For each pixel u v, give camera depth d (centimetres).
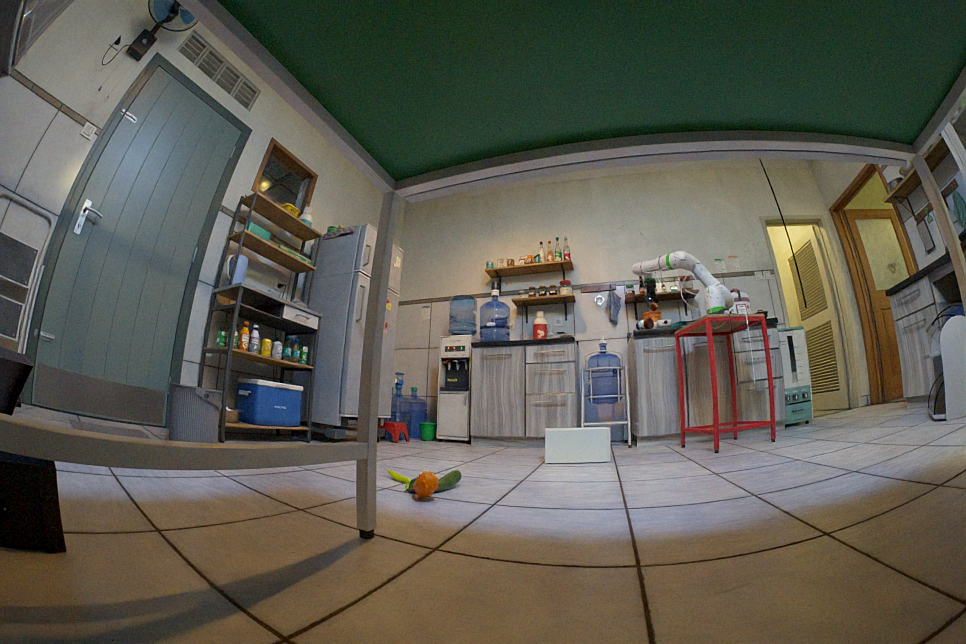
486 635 30.7
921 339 98.9
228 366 149.2
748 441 171.3
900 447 57.3
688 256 222.6
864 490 43.9
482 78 54.3
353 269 238.1
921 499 24.2
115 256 110.2
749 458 121.9
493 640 29.6
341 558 49.3
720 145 59.7
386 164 77.9
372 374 70.9
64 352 78.8
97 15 56.4
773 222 276.6
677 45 42.2
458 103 60.3
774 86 43.6
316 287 245.8
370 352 72.2
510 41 46.4
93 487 35.8
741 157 62.4
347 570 45.1
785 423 195.0
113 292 109.5
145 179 124.1
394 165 78.4
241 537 46.6
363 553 53.2
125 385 112.2
